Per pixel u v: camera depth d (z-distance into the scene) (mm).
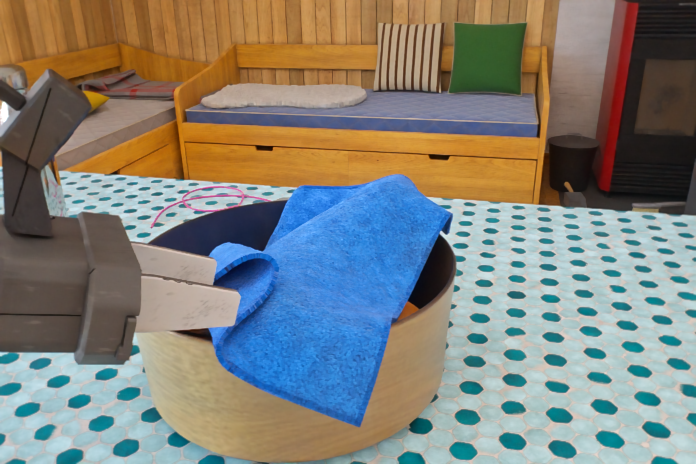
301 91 3616
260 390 448
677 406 554
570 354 631
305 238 549
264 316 442
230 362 411
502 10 3557
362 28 3798
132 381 604
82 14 3895
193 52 4143
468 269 811
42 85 286
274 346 425
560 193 3328
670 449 505
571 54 3555
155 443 524
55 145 295
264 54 3991
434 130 3120
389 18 3734
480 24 3561
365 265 541
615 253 846
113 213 1027
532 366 613
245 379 408
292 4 3850
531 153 3002
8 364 635
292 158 3340
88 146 2829
